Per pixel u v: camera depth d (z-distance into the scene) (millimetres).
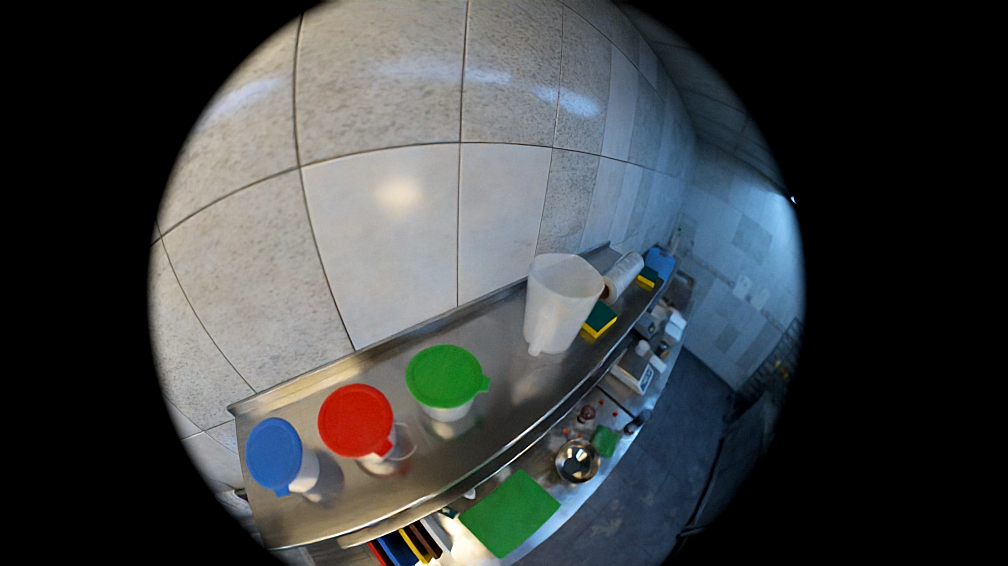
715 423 1684
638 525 1080
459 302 578
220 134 124
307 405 366
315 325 368
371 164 295
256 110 144
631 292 714
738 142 837
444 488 293
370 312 434
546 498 847
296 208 259
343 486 265
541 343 537
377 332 469
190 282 173
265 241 248
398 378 446
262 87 129
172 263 137
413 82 252
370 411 309
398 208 362
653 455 1612
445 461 328
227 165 156
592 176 641
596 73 409
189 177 115
